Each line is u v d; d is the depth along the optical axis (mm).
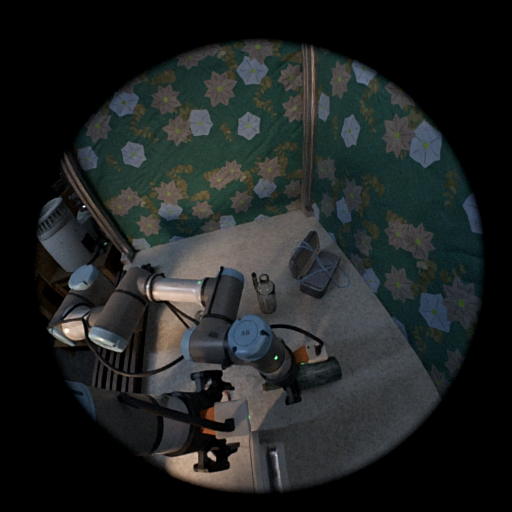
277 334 590
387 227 509
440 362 410
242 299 687
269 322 619
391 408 422
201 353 304
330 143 652
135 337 586
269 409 462
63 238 837
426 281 422
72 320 357
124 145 618
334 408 445
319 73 562
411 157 373
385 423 402
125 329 353
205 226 943
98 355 315
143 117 577
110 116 538
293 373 354
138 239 896
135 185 726
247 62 538
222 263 816
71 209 1245
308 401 463
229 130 681
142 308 400
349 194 638
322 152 722
